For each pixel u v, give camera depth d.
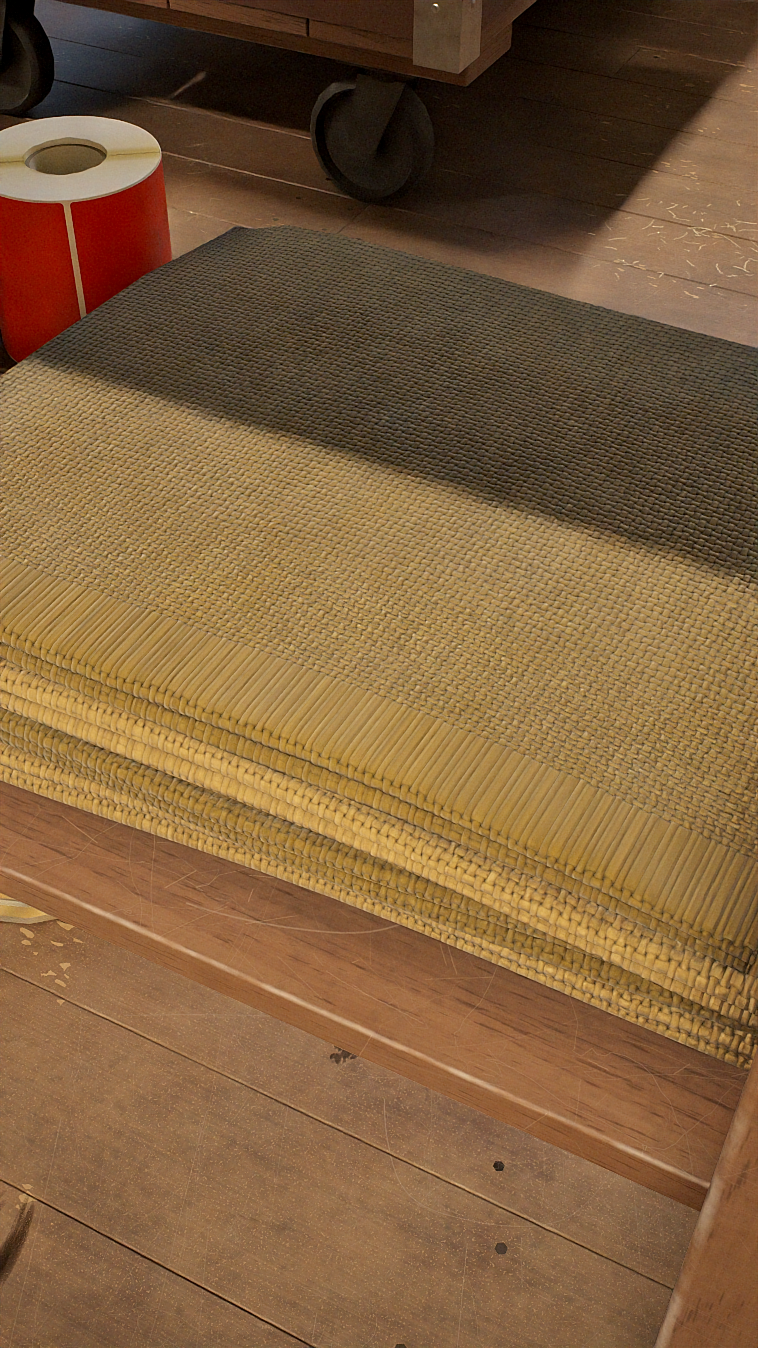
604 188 1.491
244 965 0.533
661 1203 0.720
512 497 0.601
